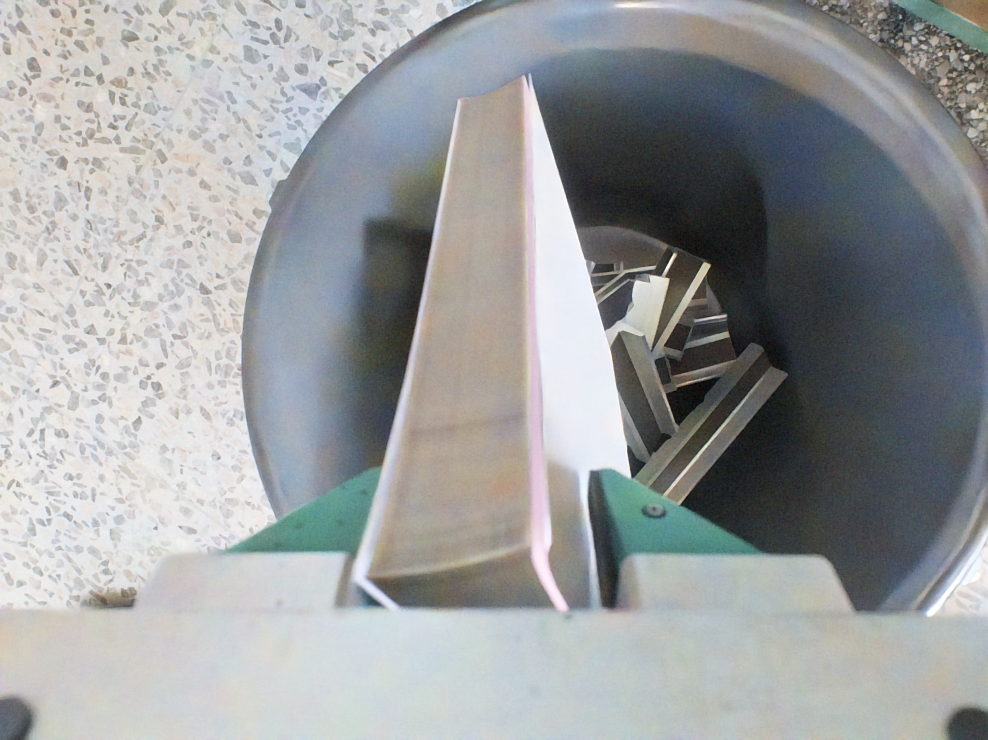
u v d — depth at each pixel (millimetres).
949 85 1269
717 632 74
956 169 278
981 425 287
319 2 558
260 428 328
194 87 578
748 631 74
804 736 65
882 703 67
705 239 509
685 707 67
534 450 107
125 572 615
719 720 66
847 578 324
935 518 297
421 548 99
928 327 320
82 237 601
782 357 470
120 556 615
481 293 144
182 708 68
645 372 387
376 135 327
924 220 302
